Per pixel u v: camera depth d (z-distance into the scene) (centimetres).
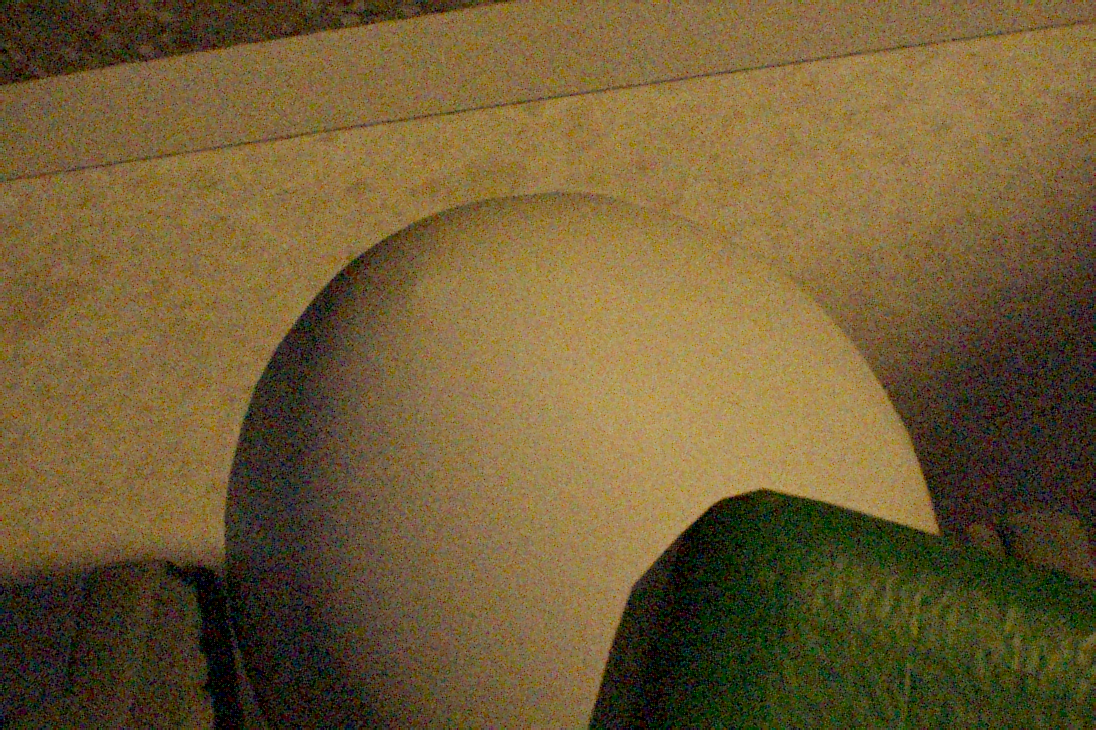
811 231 34.4
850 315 33.4
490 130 37.3
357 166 37.7
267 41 37.9
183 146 38.8
